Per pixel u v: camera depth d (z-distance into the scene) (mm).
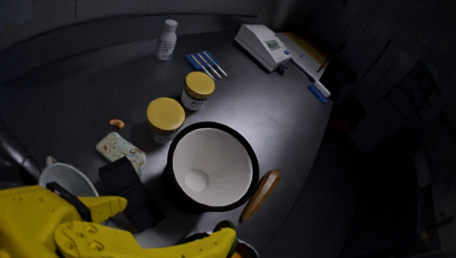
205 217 209
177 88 380
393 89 1562
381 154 1573
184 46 510
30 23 131
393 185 955
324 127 541
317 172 1512
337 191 1403
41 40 176
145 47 425
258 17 891
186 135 195
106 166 151
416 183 635
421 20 1077
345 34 1840
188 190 172
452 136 589
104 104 260
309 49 1199
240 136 221
